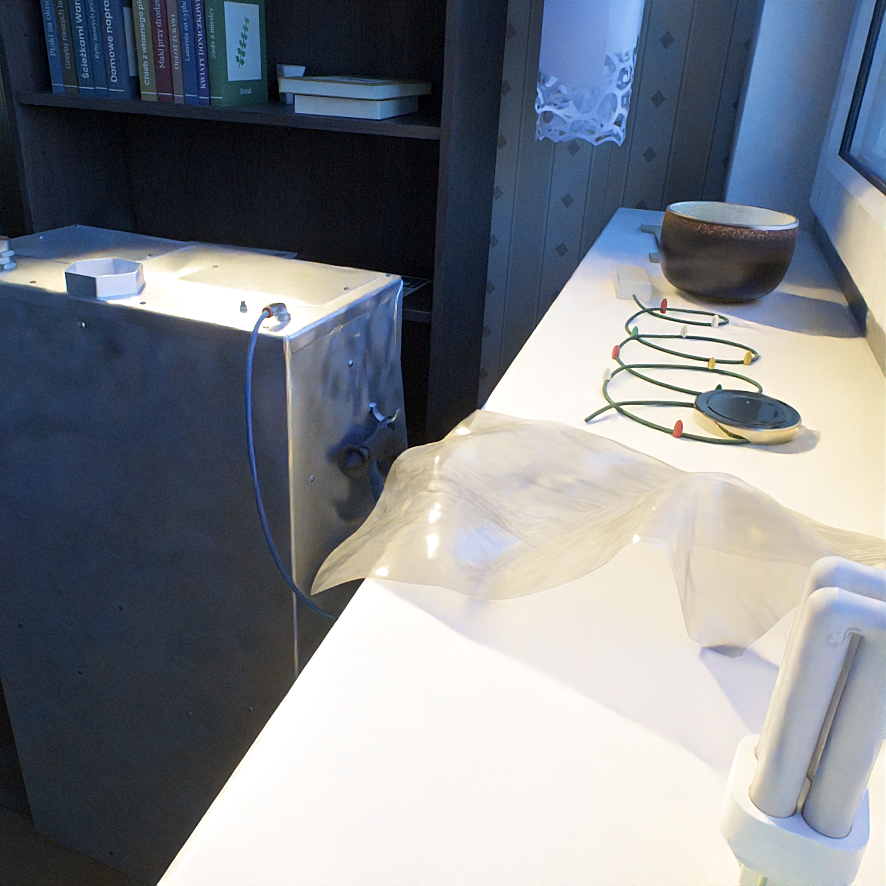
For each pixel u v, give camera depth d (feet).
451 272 4.459
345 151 5.177
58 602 3.175
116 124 5.514
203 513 2.689
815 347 2.240
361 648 1.049
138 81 4.699
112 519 2.871
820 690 0.642
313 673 1.004
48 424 2.810
